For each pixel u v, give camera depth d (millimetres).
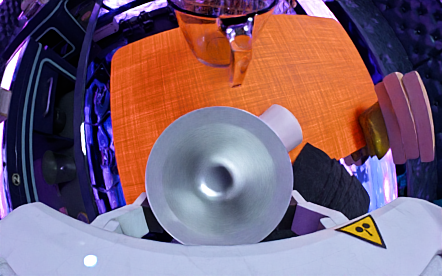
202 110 82
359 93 237
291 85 231
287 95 228
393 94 149
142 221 71
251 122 86
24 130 272
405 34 500
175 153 92
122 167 200
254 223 77
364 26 541
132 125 212
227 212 104
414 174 395
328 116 225
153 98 220
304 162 192
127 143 207
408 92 128
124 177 198
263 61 237
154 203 70
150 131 211
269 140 85
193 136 96
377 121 185
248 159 112
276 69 235
